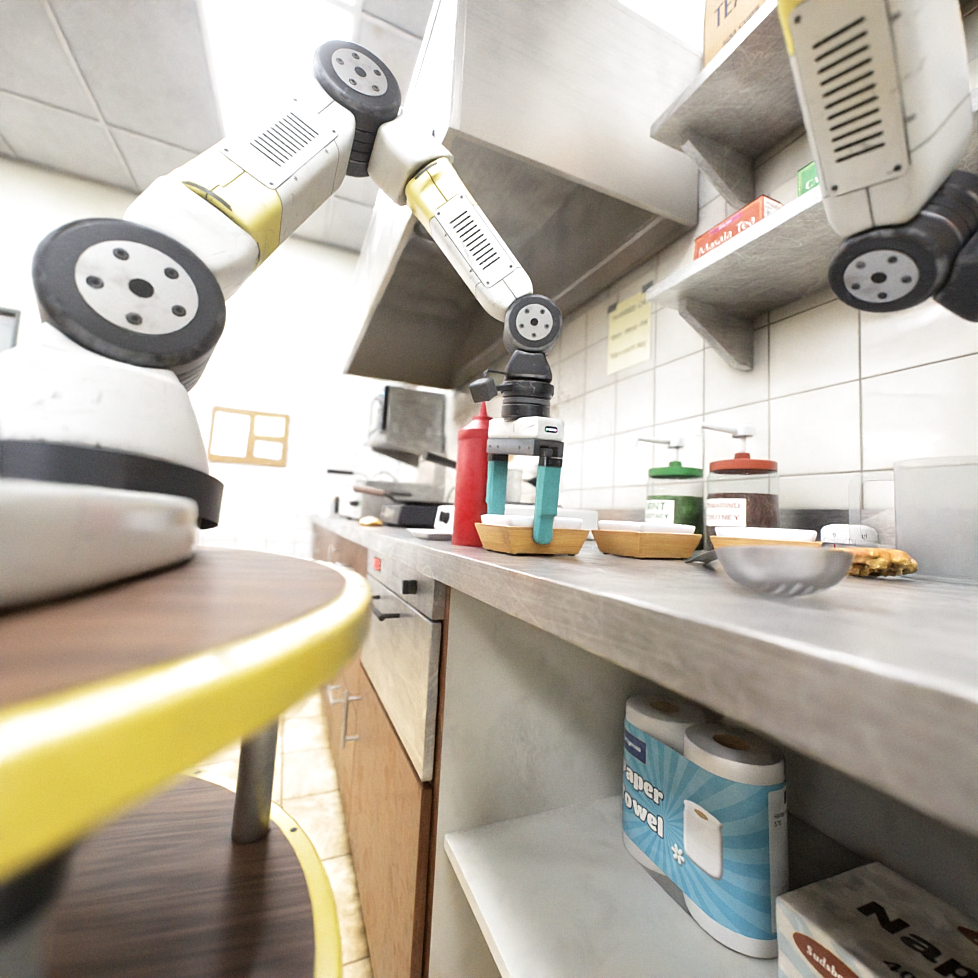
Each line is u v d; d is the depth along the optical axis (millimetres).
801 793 757
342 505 2711
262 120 463
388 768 866
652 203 1019
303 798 1489
